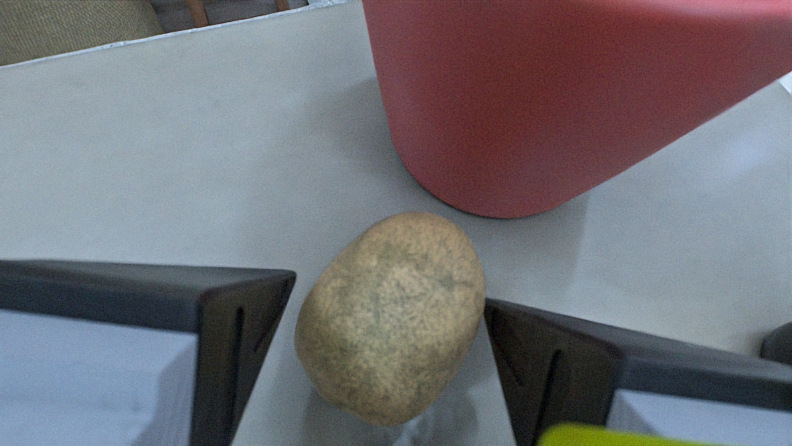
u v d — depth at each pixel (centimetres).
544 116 7.4
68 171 13.9
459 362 9.1
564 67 6.1
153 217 13.5
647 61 5.7
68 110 14.8
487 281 13.5
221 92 15.6
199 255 13.2
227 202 13.9
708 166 15.8
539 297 13.4
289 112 15.4
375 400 8.2
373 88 16.1
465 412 12.0
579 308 13.4
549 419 6.6
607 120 7.3
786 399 5.1
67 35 88.3
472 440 11.7
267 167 14.5
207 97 15.4
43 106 14.8
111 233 13.2
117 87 15.3
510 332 8.8
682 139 16.2
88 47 92.9
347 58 16.6
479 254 13.8
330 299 8.5
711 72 5.9
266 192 14.1
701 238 14.6
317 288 9.2
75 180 13.8
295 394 11.8
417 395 8.4
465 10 6.0
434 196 14.5
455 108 8.4
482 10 5.8
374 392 8.1
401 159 14.4
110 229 13.3
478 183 11.3
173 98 15.3
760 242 14.7
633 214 14.8
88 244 13.1
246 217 13.8
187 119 15.0
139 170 14.1
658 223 14.7
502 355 8.9
